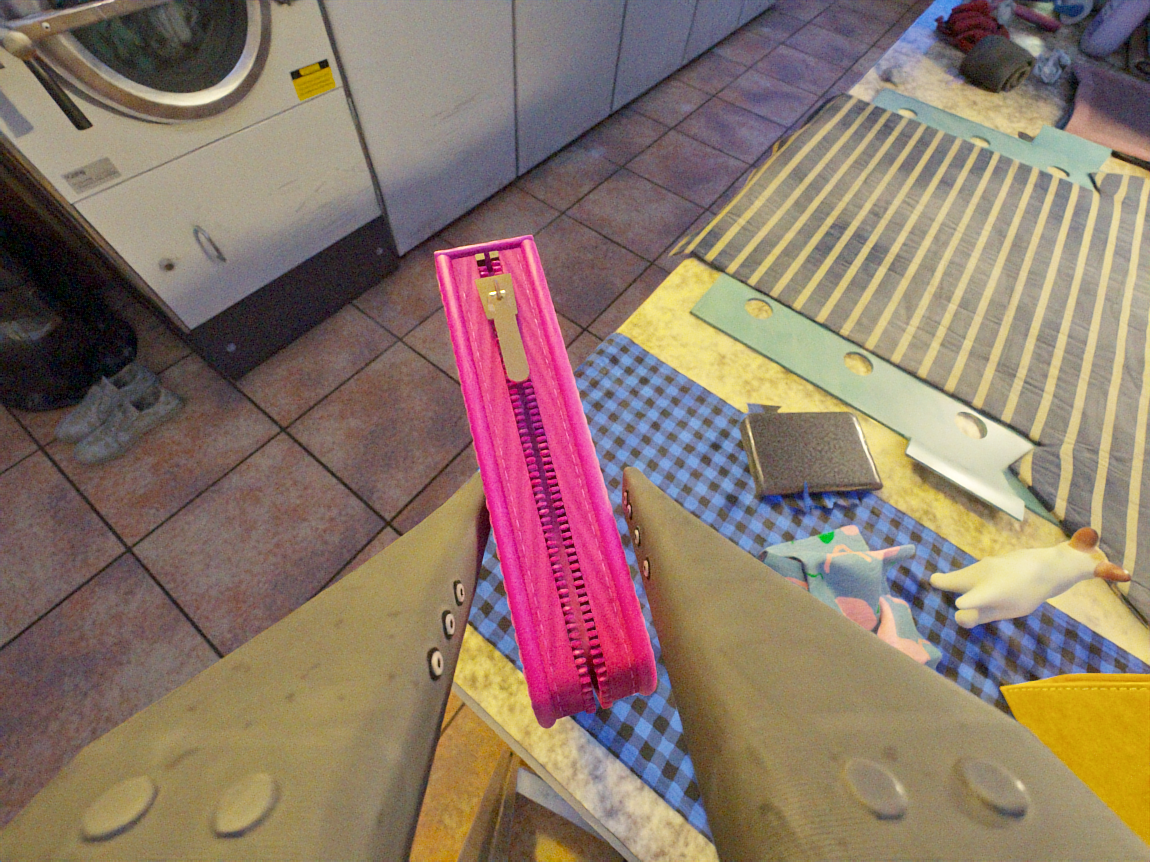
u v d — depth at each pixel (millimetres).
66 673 1036
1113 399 481
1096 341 521
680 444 428
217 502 1249
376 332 1570
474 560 83
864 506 409
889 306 527
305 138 1183
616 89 2207
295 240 1314
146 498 1241
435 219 1739
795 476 404
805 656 52
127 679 1038
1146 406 479
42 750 967
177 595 1130
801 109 2520
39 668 1037
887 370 487
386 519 1258
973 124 762
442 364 1523
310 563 1187
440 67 1400
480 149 1721
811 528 396
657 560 75
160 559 1168
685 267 550
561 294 1715
